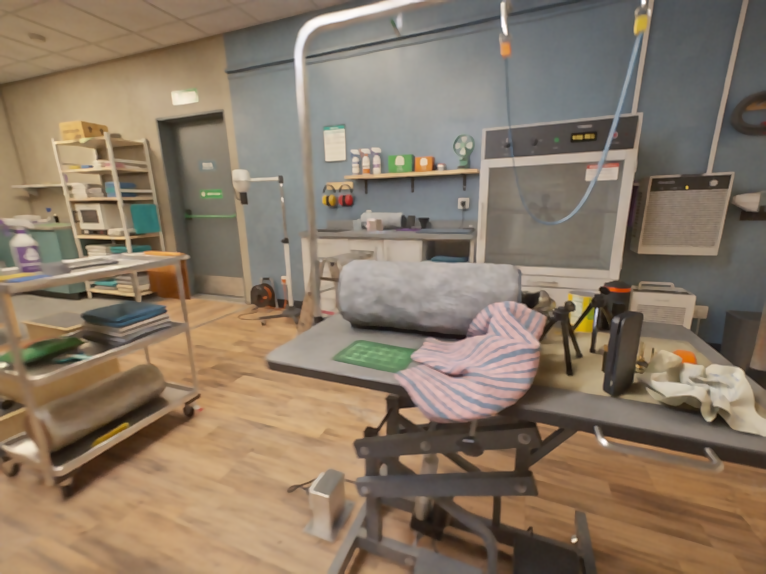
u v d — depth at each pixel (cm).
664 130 234.5
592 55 239.7
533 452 84.9
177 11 303.8
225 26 329.1
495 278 85.4
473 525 95.4
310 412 193.6
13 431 172.6
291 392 214.5
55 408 146.4
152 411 175.0
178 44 362.2
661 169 239.4
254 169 361.8
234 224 408.4
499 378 64.0
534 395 66.1
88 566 115.5
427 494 94.4
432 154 292.3
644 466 151.5
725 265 238.4
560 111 253.0
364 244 282.1
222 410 197.7
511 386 62.6
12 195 500.8
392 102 295.2
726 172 228.0
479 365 70.2
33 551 121.3
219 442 171.4
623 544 118.3
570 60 244.6
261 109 343.2
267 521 128.6
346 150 319.8
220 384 226.2
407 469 101.1
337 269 222.5
